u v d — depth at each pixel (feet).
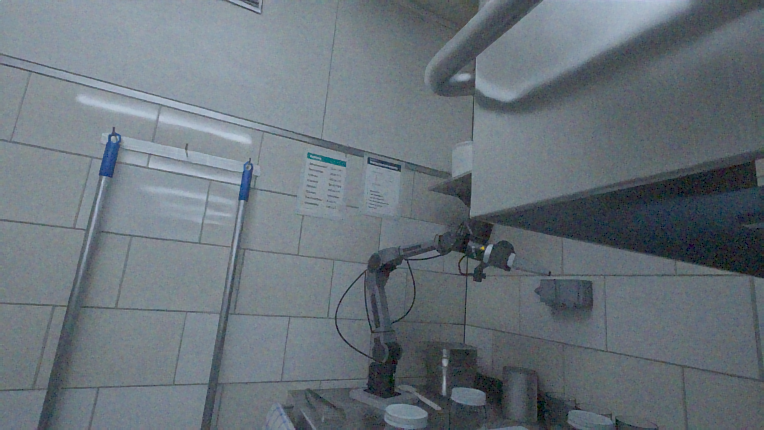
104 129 3.275
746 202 2.056
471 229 3.256
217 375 3.279
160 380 3.213
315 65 4.312
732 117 0.577
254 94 3.935
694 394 2.489
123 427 3.053
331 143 4.269
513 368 3.654
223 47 3.853
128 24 3.476
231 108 3.805
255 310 3.646
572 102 0.861
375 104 4.619
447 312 4.691
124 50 3.431
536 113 0.961
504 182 1.030
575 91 0.859
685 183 1.766
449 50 1.000
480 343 4.465
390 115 4.701
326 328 3.947
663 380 2.666
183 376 3.294
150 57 3.524
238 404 3.466
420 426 1.890
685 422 2.517
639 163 0.698
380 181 4.487
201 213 3.542
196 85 3.680
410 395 3.607
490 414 3.411
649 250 1.546
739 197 2.023
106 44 3.372
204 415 3.193
